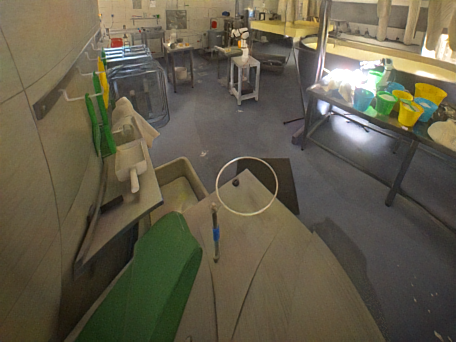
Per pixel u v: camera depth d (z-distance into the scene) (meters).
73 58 0.495
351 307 0.335
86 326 0.353
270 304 0.356
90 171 0.461
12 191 0.241
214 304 0.354
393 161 1.521
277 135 2.034
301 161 1.632
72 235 0.367
